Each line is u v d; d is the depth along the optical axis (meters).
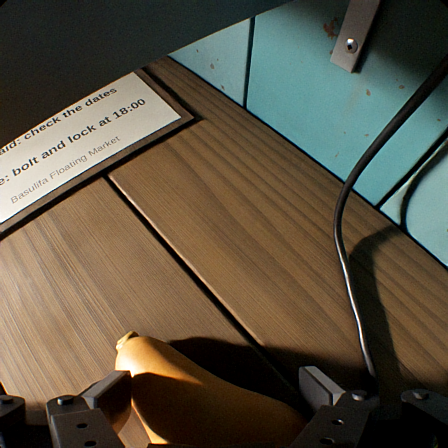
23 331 0.158
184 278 0.175
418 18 0.105
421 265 0.181
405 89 0.134
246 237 0.189
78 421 0.057
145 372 0.121
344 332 0.161
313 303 0.169
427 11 0.099
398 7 0.109
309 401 0.105
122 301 0.168
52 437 0.059
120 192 0.215
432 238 0.179
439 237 0.174
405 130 0.149
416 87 0.129
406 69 0.127
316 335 0.161
